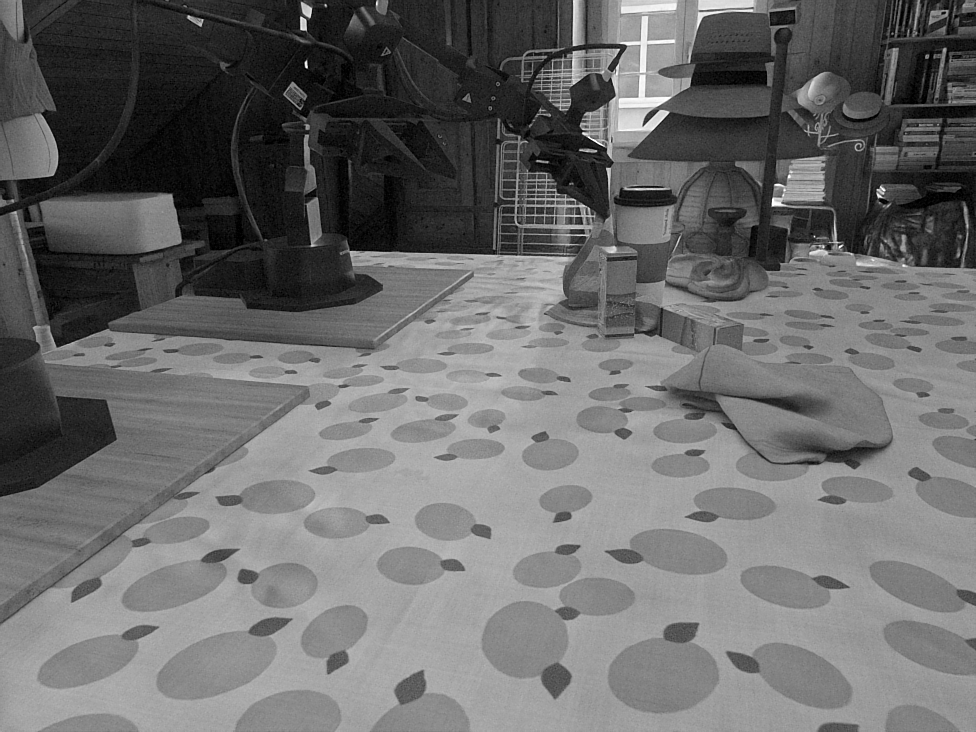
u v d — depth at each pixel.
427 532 0.494
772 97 1.147
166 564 0.467
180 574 0.456
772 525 0.490
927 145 4.107
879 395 0.697
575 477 0.561
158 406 0.688
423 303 1.025
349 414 0.690
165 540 0.493
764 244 1.221
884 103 4.069
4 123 2.195
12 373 0.562
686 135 1.785
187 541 0.491
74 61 4.290
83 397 0.716
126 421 0.656
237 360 0.851
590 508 0.517
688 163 4.789
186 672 0.376
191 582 0.448
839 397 0.662
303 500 0.539
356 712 0.348
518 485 0.551
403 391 0.742
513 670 0.371
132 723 0.345
